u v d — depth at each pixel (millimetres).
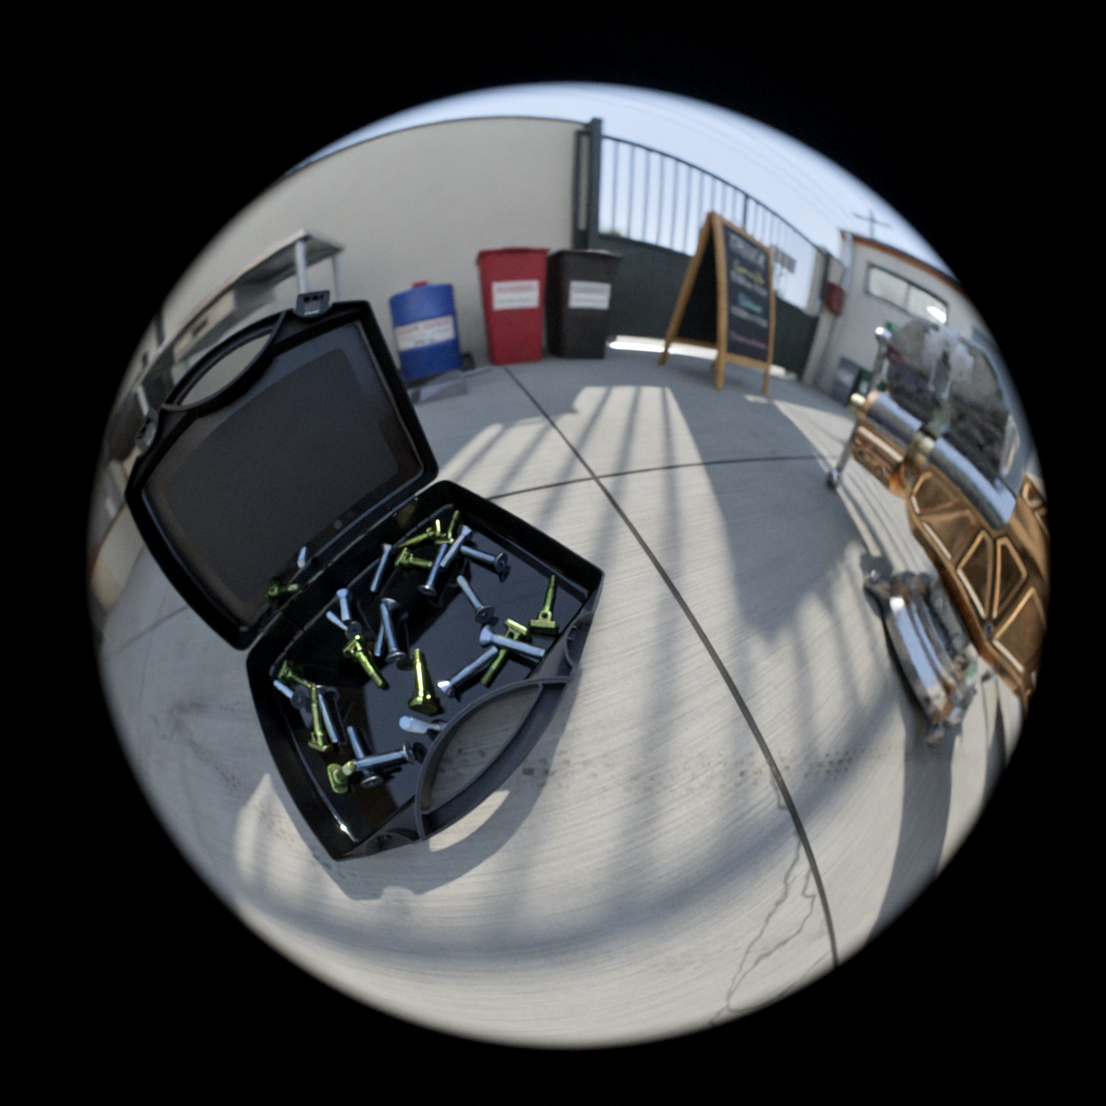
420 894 121
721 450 617
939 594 200
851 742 199
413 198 499
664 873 150
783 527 442
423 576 332
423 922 98
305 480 261
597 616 325
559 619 299
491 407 743
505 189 634
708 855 156
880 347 260
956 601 165
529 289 871
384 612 272
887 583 321
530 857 164
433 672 261
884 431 309
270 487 224
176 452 90
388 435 333
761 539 418
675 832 177
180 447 94
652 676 280
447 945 82
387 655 269
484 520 382
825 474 622
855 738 201
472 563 344
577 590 320
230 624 200
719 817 180
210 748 129
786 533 432
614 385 914
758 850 147
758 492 509
